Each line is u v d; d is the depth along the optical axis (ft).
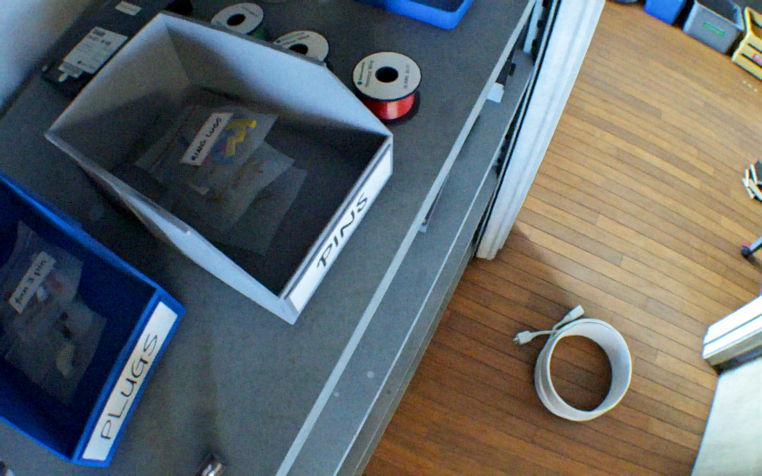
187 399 0.925
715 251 5.676
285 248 1.059
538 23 2.649
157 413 0.909
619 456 4.644
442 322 5.363
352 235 1.080
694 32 7.444
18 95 1.399
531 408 4.934
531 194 6.037
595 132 6.472
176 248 1.048
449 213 2.400
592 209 5.946
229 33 0.981
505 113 2.667
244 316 1.003
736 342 4.395
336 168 1.144
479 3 1.421
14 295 0.922
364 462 4.280
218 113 1.136
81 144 1.004
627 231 5.813
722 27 6.935
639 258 5.653
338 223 0.952
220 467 0.834
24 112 1.287
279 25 1.380
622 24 7.572
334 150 1.166
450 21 1.323
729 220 5.879
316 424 1.982
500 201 4.518
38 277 0.947
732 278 5.502
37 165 1.187
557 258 5.668
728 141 6.495
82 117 0.969
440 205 2.419
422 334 3.480
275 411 0.919
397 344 2.132
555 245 5.740
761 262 5.589
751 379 4.176
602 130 6.491
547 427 4.837
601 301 5.429
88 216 1.109
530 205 5.971
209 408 0.918
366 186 0.998
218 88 1.219
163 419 0.904
